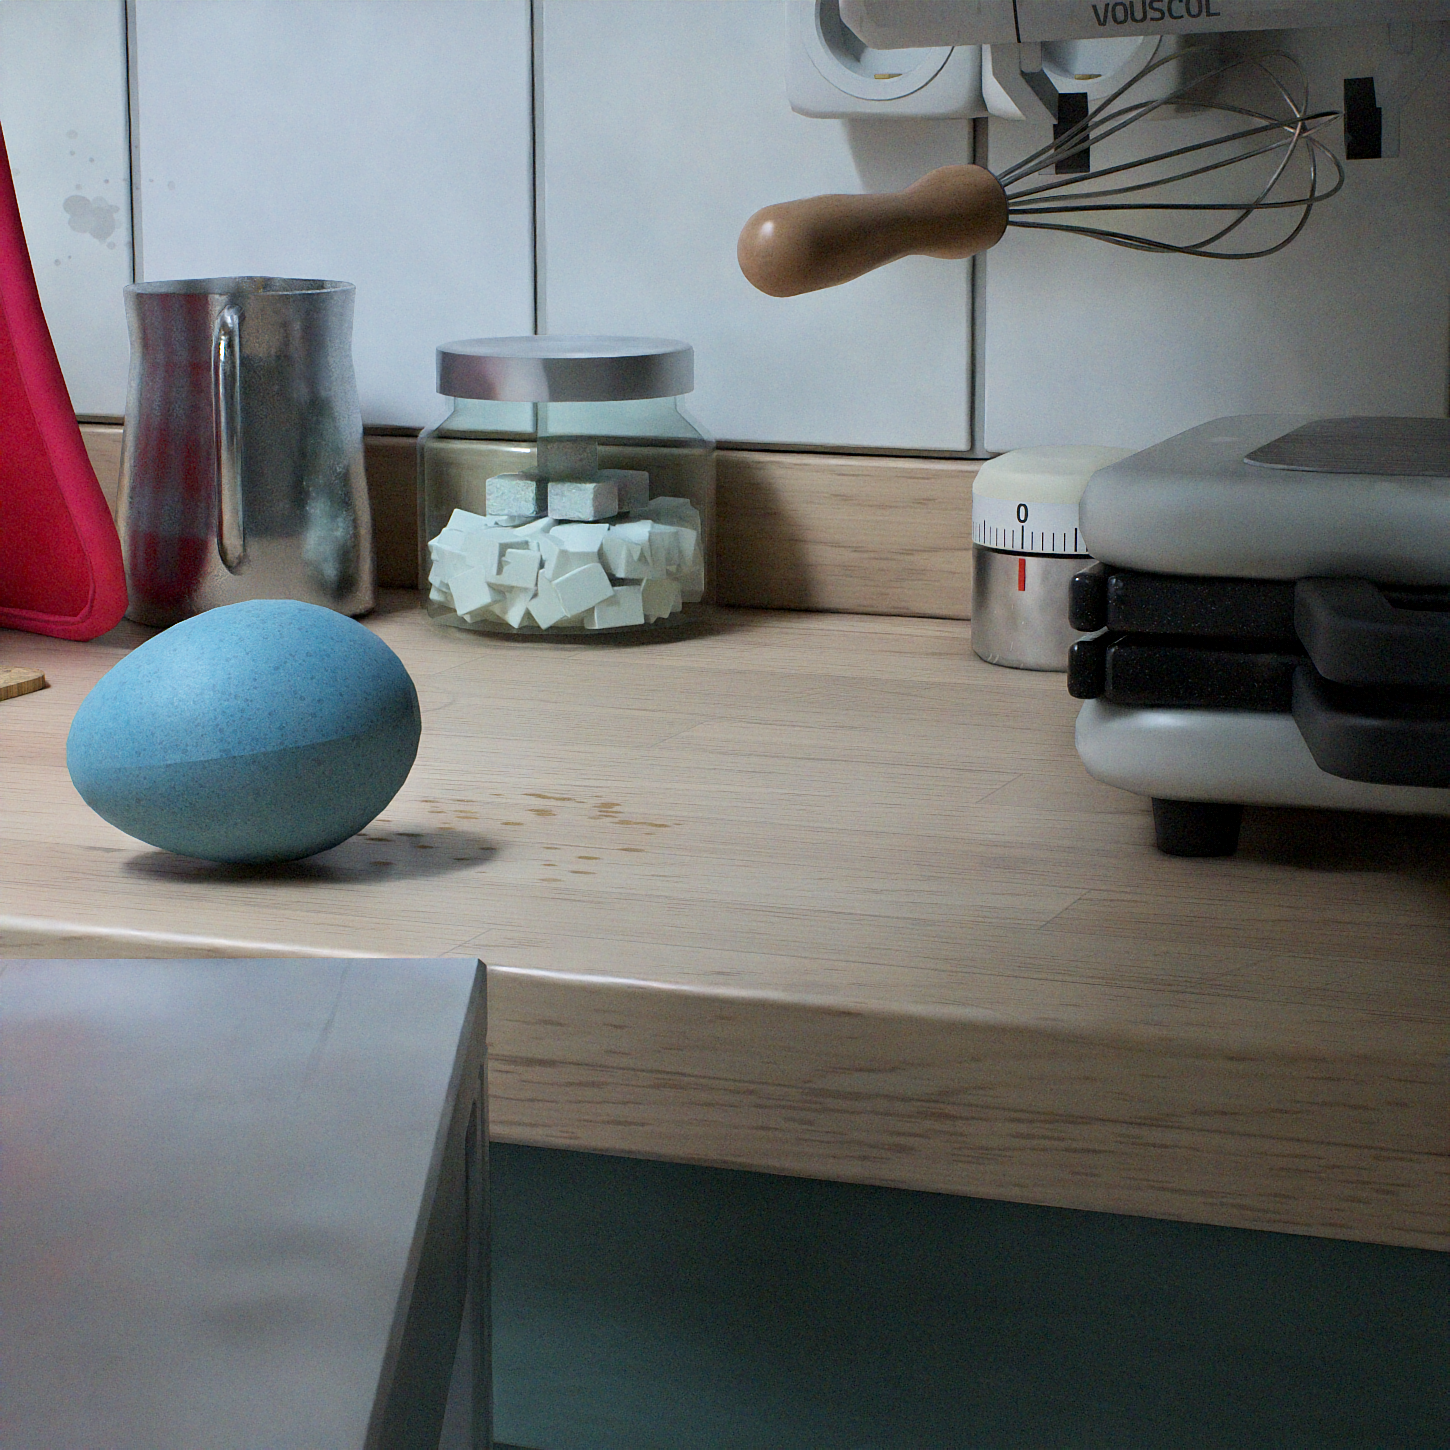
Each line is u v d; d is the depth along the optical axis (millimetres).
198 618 834
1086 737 855
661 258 1221
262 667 818
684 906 807
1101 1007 723
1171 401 1166
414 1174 580
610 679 1089
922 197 941
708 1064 743
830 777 946
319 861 851
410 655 1132
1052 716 1029
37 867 846
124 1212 561
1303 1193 702
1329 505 817
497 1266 794
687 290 1219
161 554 1177
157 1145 595
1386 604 781
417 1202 566
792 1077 737
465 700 1055
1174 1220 736
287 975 702
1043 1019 717
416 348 1259
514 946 772
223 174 1274
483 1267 712
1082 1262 745
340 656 825
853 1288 764
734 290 1213
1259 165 1144
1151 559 833
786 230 899
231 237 1277
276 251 1272
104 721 822
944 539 1193
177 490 1172
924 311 1191
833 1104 734
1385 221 1132
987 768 957
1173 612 834
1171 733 837
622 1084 751
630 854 858
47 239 1304
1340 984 740
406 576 1266
